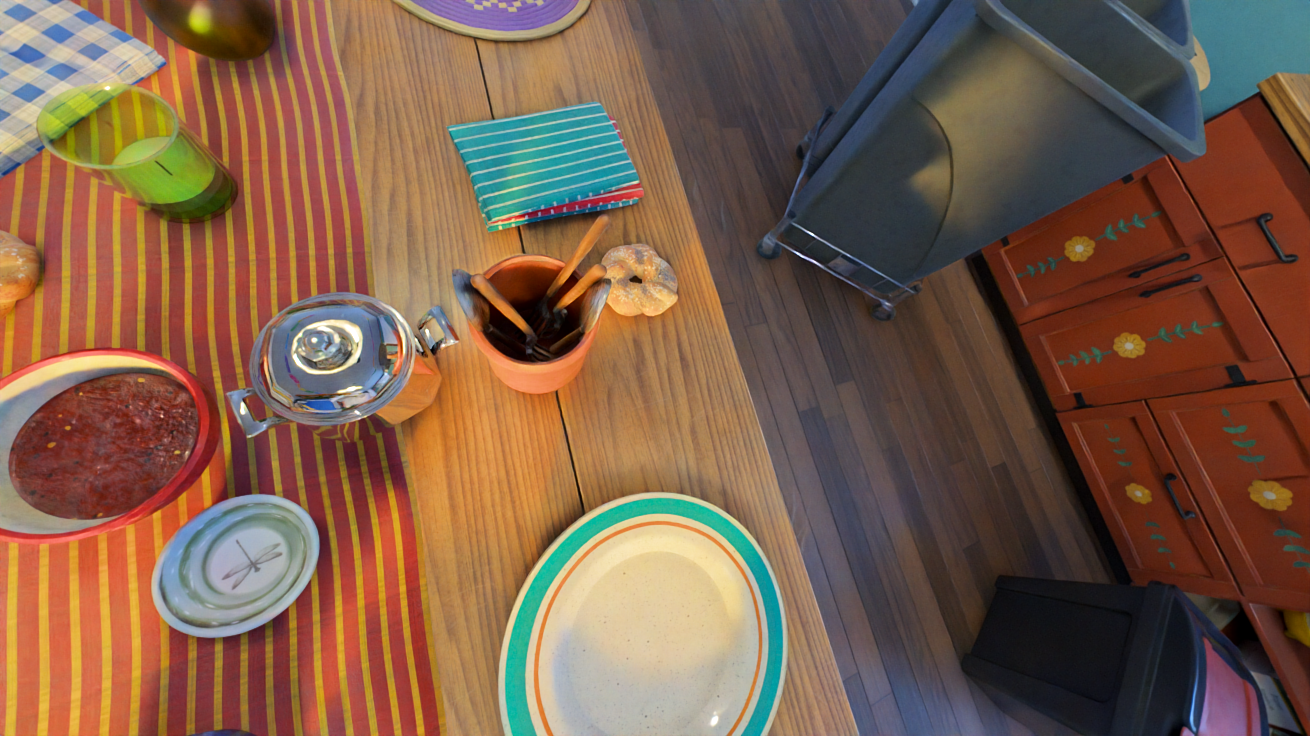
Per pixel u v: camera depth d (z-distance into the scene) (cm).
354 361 30.7
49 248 36.6
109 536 33.0
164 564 31.8
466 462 41.5
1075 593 120.8
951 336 167.6
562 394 45.9
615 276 48.5
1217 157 112.5
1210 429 124.1
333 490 37.7
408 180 47.4
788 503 129.2
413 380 34.7
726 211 152.5
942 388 159.0
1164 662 96.6
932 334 165.0
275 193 42.9
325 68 47.9
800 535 127.5
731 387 51.9
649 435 47.4
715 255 146.0
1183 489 131.3
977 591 139.8
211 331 38.4
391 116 48.8
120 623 31.9
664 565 42.4
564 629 38.0
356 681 34.8
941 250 120.0
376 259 44.2
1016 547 149.0
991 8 70.7
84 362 31.2
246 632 33.7
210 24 39.7
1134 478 142.3
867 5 212.6
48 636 30.7
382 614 36.4
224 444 36.5
